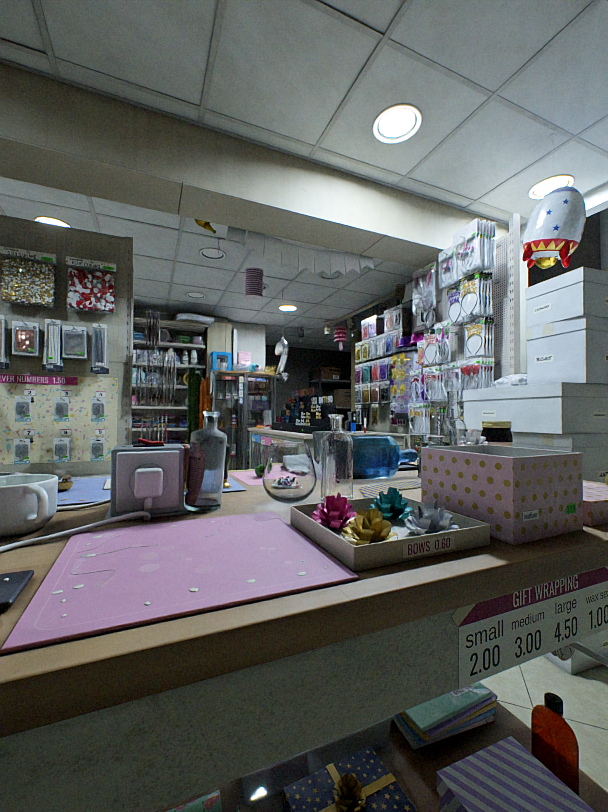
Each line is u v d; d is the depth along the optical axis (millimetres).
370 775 708
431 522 412
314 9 1261
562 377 1560
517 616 418
